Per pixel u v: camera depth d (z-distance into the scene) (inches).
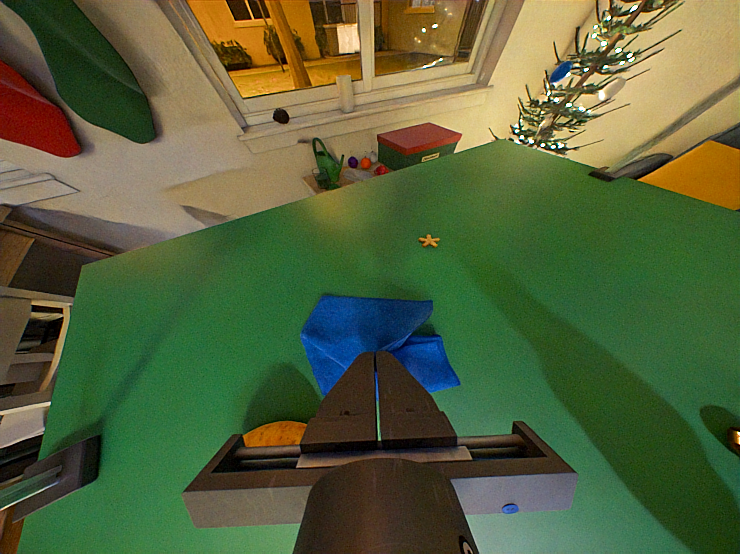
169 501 6.42
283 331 9.68
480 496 2.26
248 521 2.29
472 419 7.32
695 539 5.52
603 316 9.40
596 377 7.93
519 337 9.00
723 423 6.93
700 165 25.15
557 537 5.64
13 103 17.15
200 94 22.05
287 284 11.35
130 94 19.57
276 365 8.76
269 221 14.90
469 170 18.00
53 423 7.85
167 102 21.56
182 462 6.97
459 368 8.35
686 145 31.96
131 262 12.98
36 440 31.17
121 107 19.75
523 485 2.23
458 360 8.54
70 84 17.45
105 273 12.51
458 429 7.17
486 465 2.32
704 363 8.05
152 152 24.80
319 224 14.42
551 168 17.56
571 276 10.80
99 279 12.23
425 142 30.76
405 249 12.56
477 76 36.19
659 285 10.23
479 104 38.67
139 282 11.94
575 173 16.90
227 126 25.59
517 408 7.45
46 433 7.66
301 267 12.06
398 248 12.63
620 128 36.39
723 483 6.11
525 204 14.70
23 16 14.28
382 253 12.44
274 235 13.93
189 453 7.11
